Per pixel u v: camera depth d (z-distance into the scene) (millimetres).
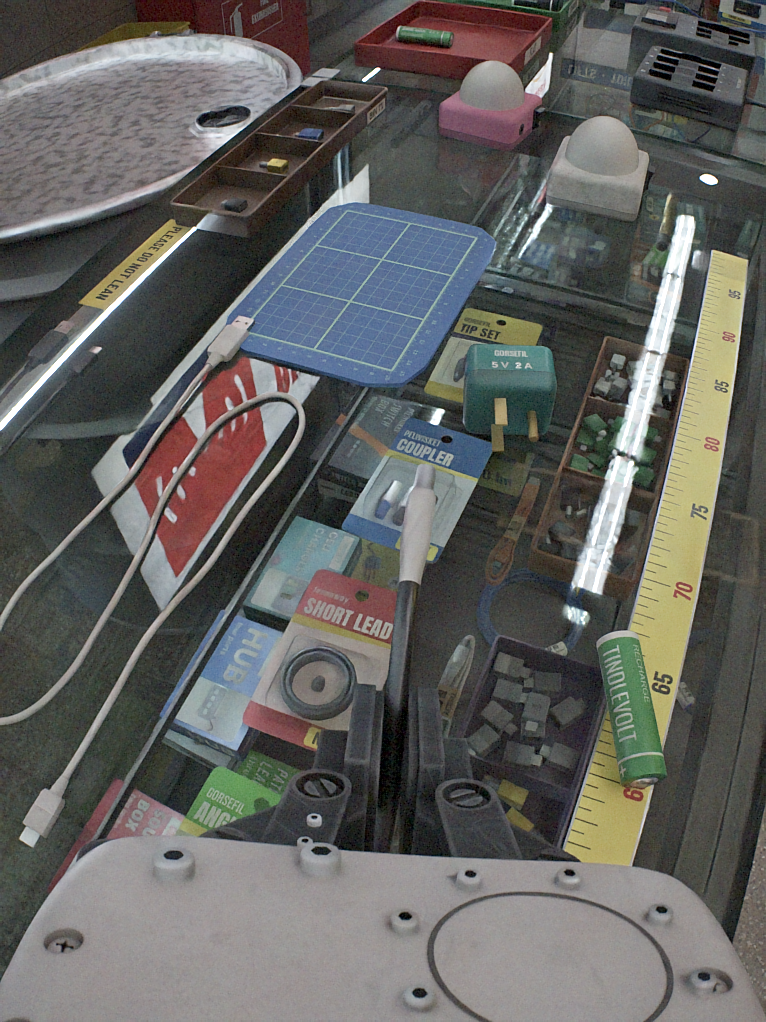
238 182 570
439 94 687
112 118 929
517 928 92
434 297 477
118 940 83
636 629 334
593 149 510
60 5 1853
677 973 83
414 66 714
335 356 443
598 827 281
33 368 445
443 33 752
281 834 124
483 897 99
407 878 103
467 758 165
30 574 352
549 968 83
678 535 365
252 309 473
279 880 100
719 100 637
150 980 76
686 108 659
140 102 958
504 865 109
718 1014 75
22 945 81
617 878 106
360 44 714
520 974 82
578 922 94
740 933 1043
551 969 83
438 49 761
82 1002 70
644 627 335
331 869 102
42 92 1029
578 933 91
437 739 157
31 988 72
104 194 791
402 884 101
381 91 656
